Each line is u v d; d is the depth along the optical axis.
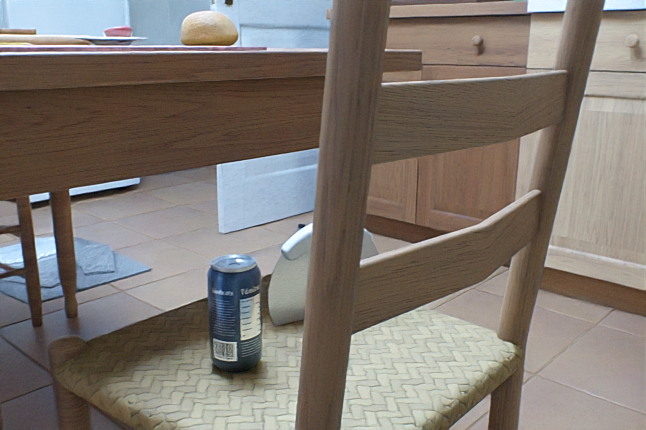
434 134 0.433
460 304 1.960
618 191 1.803
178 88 0.755
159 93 0.738
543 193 0.653
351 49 0.352
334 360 0.420
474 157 2.228
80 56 0.591
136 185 3.567
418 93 0.413
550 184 0.648
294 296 0.751
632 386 1.494
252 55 0.740
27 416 1.361
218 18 0.969
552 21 1.838
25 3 2.826
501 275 2.208
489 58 2.120
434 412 0.579
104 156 0.701
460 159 2.268
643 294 1.866
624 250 1.823
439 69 2.256
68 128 0.666
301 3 2.731
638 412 1.392
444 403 0.593
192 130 0.781
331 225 0.388
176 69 0.668
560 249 1.953
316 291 0.406
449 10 2.159
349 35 0.350
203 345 0.698
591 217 1.869
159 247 2.490
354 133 0.368
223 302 0.612
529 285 0.685
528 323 0.705
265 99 0.858
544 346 1.690
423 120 0.422
